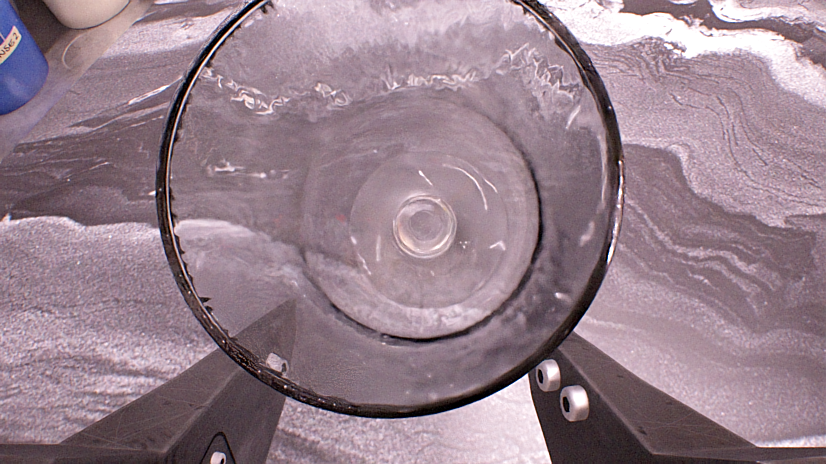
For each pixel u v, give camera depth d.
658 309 0.283
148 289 0.298
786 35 0.378
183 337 0.284
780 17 0.387
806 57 0.367
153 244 0.311
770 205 0.310
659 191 0.317
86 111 0.362
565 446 0.099
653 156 0.329
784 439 0.249
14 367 0.278
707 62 0.365
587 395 0.089
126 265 0.305
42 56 1.178
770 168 0.323
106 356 0.280
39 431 0.262
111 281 0.301
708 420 0.077
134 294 0.296
